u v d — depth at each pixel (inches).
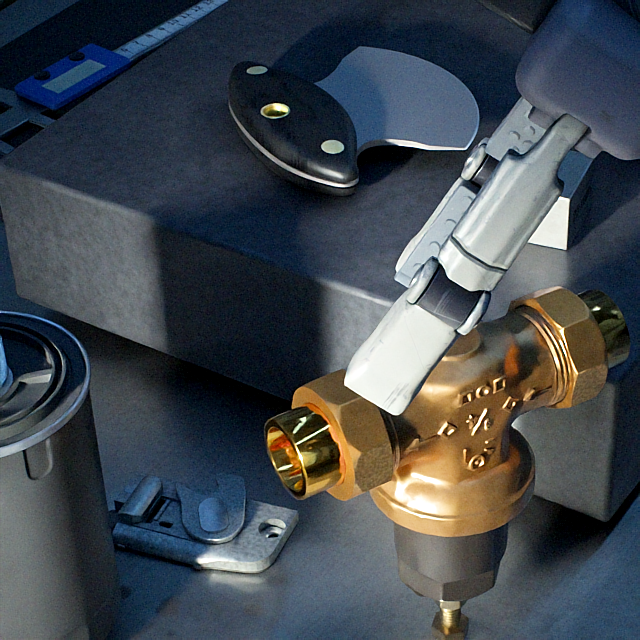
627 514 28.85
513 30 34.22
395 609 27.35
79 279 31.49
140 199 30.01
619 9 14.74
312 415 22.76
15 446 23.09
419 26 34.41
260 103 30.69
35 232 31.39
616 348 24.45
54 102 37.88
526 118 17.30
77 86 38.28
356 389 17.31
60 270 31.63
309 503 29.18
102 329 32.83
